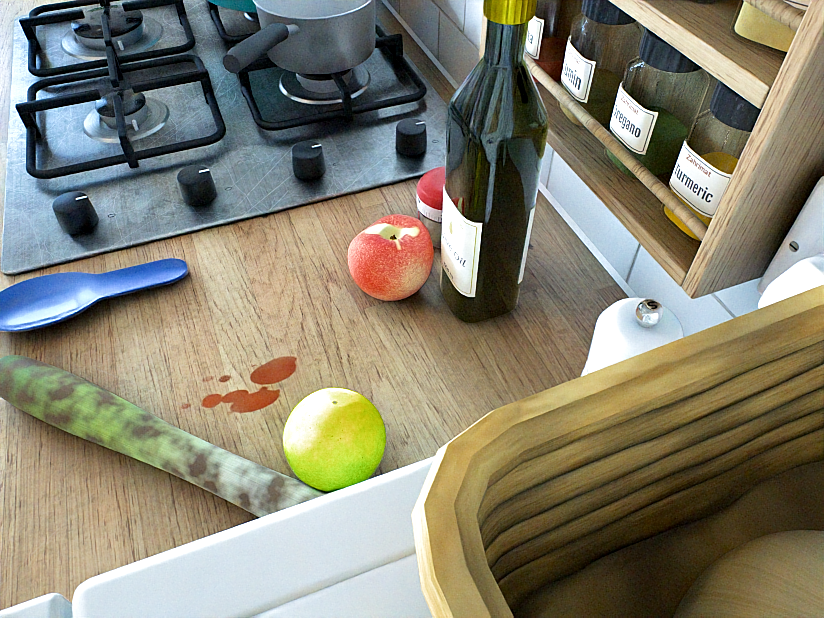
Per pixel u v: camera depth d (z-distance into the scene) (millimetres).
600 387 108
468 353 544
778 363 126
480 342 552
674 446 132
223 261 620
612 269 604
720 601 112
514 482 113
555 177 658
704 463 146
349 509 170
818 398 148
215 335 559
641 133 424
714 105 360
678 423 125
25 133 757
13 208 665
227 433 494
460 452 101
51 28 937
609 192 445
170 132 757
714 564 123
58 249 624
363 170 705
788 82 289
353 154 725
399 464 476
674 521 157
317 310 577
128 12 913
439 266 614
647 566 153
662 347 115
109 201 672
